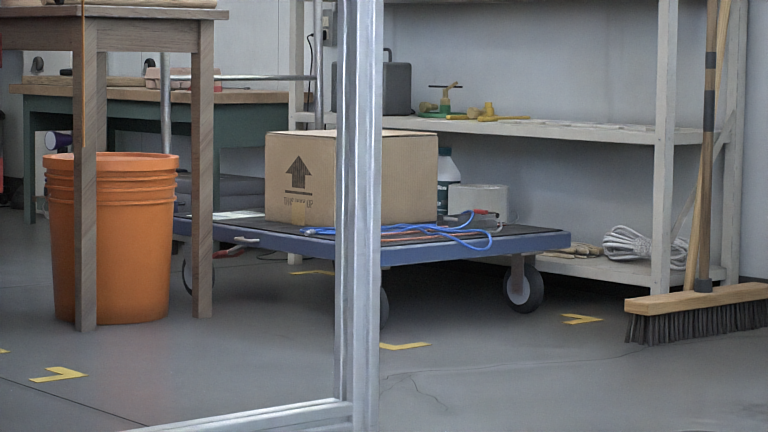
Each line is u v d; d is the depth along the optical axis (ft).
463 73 15.109
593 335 11.906
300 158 12.717
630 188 13.659
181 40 12.131
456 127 13.794
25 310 12.717
